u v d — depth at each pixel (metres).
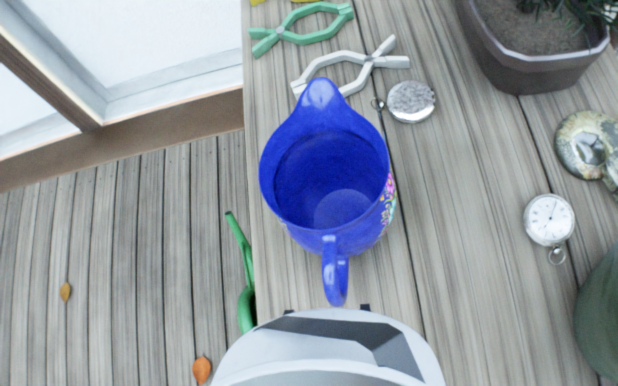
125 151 1.511
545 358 0.334
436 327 0.365
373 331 0.095
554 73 0.383
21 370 1.265
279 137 0.332
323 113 0.342
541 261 0.366
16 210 1.533
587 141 0.391
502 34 0.405
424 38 0.482
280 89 0.492
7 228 1.510
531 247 0.373
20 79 1.249
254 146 0.470
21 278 1.406
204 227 1.331
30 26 1.180
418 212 0.407
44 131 1.660
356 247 0.335
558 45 0.389
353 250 0.339
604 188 0.377
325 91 0.334
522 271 0.367
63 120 1.621
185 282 1.274
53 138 1.634
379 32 0.497
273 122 0.477
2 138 1.642
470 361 0.348
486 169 0.410
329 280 0.300
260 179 0.317
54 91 1.345
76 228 1.432
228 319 1.206
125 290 1.303
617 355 0.230
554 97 0.423
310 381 0.081
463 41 0.471
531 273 0.364
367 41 0.495
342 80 0.481
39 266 1.407
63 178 1.533
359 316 0.132
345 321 0.110
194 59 1.505
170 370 1.179
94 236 1.403
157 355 1.203
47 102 1.389
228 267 1.266
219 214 1.348
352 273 0.398
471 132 0.427
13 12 1.098
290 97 0.485
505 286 0.365
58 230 1.447
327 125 0.350
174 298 1.262
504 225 0.386
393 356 0.091
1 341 1.324
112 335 1.253
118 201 1.435
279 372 0.087
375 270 0.395
